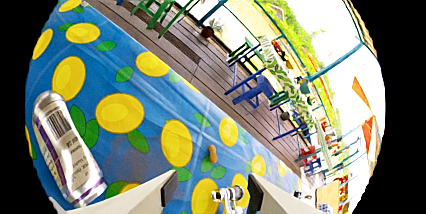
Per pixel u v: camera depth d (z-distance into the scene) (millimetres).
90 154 115
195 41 2057
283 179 465
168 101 286
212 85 1838
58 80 150
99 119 184
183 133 277
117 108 211
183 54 1728
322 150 2267
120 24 1255
